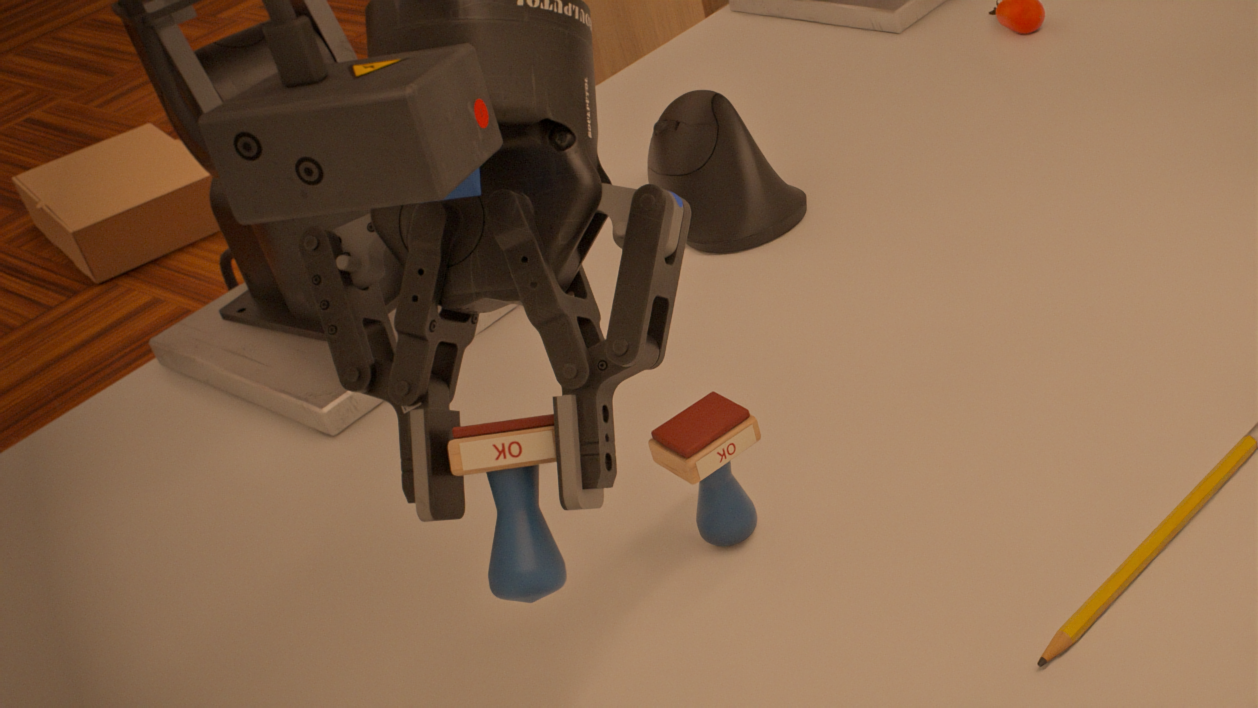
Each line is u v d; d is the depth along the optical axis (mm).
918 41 1053
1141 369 706
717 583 630
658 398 747
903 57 1034
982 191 866
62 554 716
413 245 505
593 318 519
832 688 573
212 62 736
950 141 923
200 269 2618
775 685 578
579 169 502
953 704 557
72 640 663
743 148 849
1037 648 573
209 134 420
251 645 643
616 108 1038
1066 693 553
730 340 779
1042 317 753
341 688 613
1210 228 797
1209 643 562
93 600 684
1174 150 871
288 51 426
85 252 2590
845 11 1083
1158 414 677
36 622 677
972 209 851
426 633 632
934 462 673
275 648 639
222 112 419
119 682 636
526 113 491
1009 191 862
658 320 513
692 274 840
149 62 739
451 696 600
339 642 636
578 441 502
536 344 805
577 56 509
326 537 696
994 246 815
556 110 497
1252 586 583
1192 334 723
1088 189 850
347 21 3540
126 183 2704
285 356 799
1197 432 663
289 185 424
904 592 609
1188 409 677
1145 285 763
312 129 415
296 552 690
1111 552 610
